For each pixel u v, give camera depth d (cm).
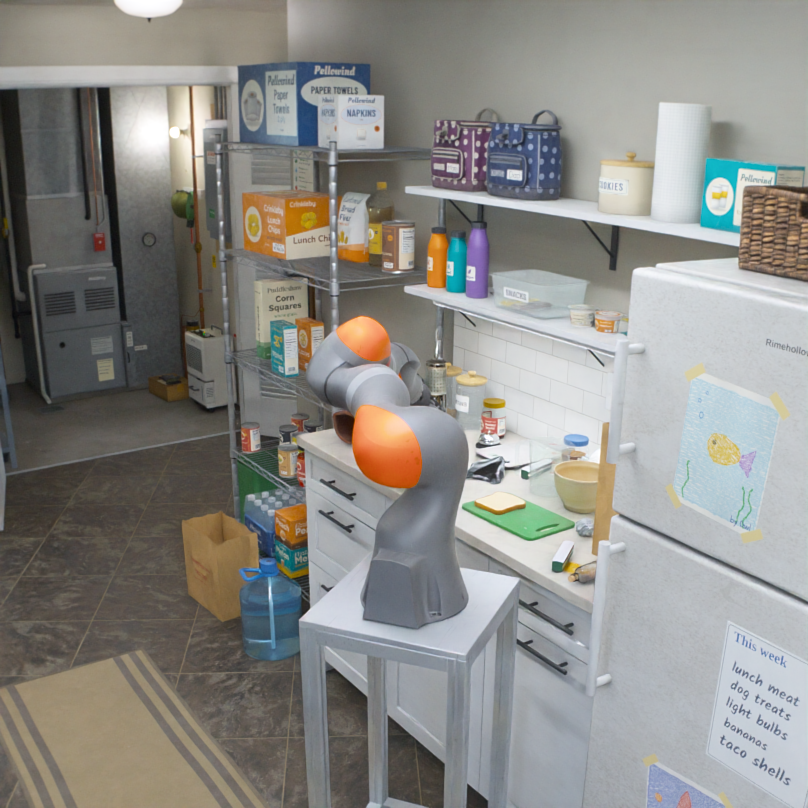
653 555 186.7
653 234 264.4
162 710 335.1
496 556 247.8
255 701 343.0
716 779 185.6
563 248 293.9
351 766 311.2
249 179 543.9
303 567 396.8
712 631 178.5
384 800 273.7
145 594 413.1
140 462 559.4
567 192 287.0
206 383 637.8
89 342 661.6
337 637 212.8
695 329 166.2
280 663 366.5
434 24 317.8
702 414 169.2
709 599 177.4
